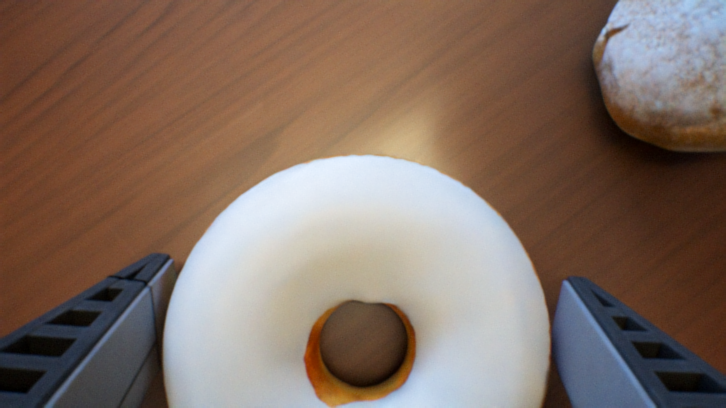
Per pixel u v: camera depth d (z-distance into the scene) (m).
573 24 0.155
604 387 0.098
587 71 0.153
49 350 0.091
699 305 0.147
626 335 0.100
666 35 0.121
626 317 0.107
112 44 0.149
